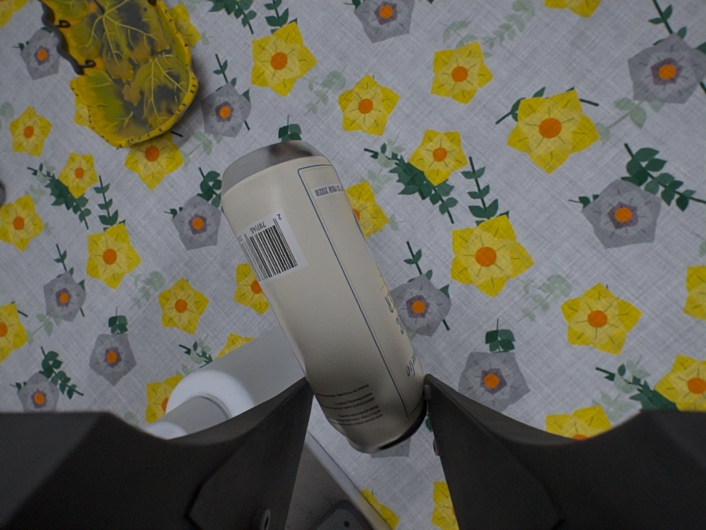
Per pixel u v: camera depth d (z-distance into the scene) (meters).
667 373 0.240
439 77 0.271
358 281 0.106
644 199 0.244
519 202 0.259
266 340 0.227
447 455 0.104
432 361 0.270
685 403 0.238
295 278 0.100
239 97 0.303
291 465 0.103
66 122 0.337
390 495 0.275
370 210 0.280
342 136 0.285
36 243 0.343
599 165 0.249
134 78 0.312
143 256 0.320
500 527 0.066
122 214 0.325
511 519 0.061
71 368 0.333
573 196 0.252
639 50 0.245
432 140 0.272
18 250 0.346
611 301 0.247
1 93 0.352
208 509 0.053
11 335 0.347
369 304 0.107
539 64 0.258
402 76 0.277
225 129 0.305
